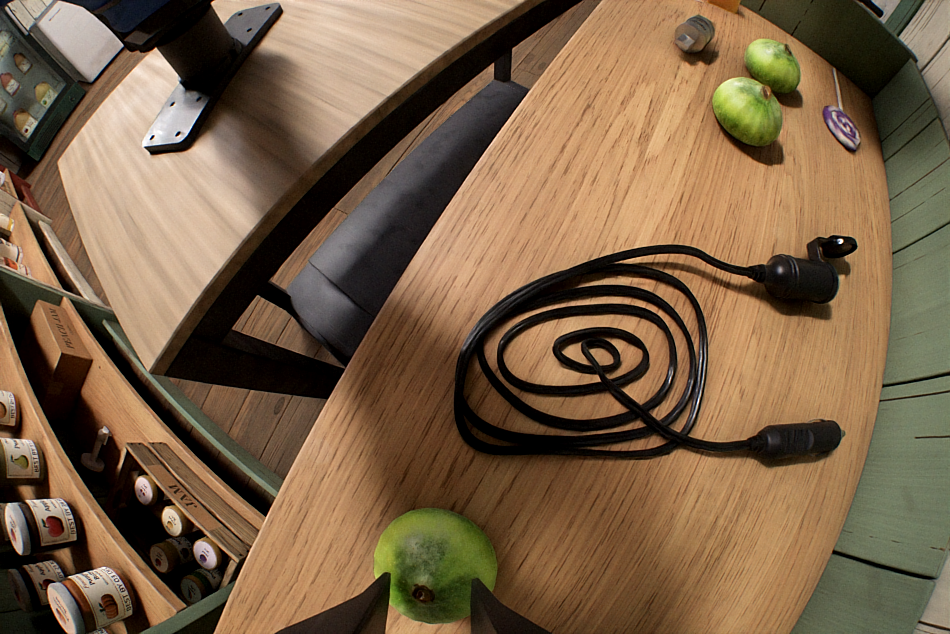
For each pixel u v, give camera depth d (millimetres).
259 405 984
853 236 207
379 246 806
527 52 1257
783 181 218
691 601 161
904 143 193
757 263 204
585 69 242
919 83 153
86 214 237
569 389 188
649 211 213
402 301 204
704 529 170
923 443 123
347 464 186
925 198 163
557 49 1260
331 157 237
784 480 173
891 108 211
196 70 231
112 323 1008
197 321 219
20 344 640
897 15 162
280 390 382
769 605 154
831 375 185
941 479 96
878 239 207
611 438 182
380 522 178
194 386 1001
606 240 209
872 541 129
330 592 169
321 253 808
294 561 173
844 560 144
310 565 173
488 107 888
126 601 269
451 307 203
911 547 95
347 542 176
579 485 180
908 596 77
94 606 216
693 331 196
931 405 126
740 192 216
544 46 1266
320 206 265
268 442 964
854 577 127
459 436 188
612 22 258
